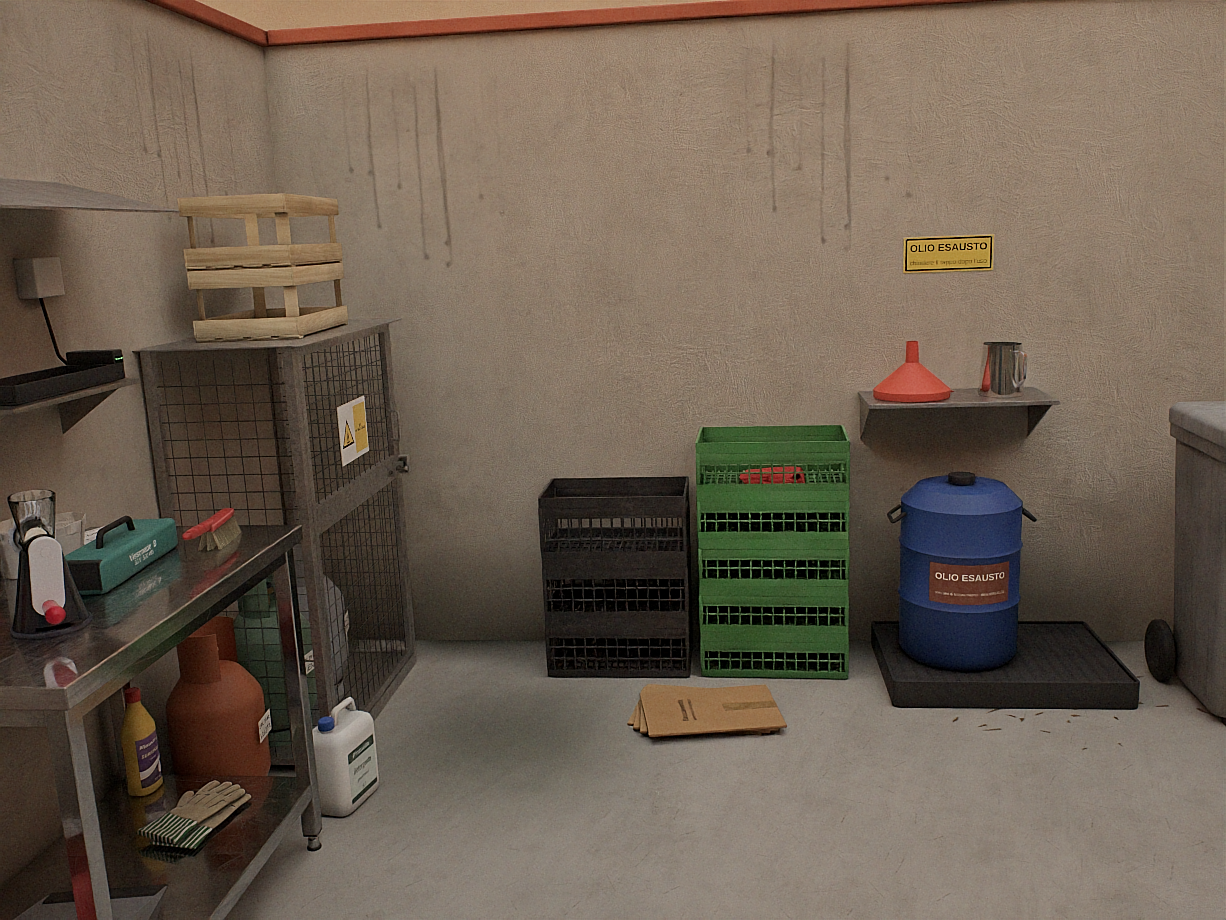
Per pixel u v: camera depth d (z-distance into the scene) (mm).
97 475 2689
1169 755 3003
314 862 2652
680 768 3043
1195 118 3438
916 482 3780
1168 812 2718
